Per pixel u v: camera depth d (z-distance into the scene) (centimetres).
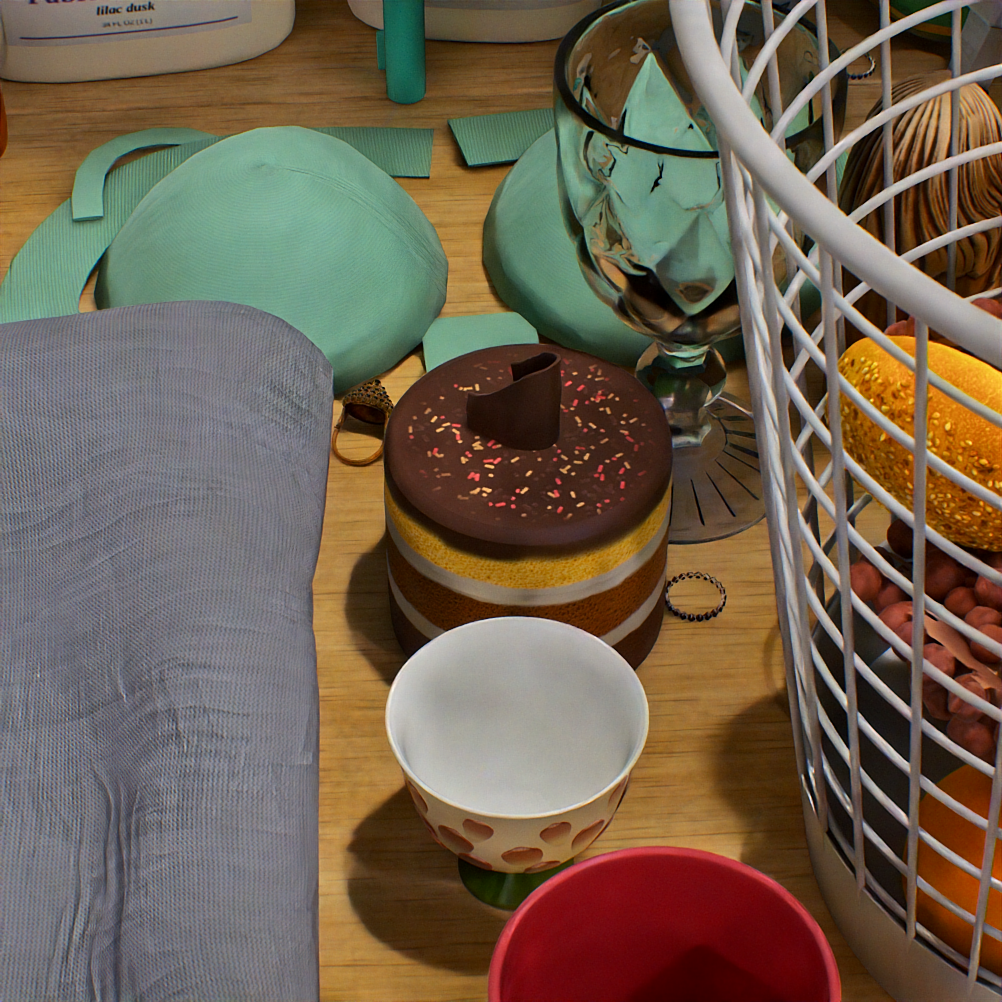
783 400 53.3
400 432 72.0
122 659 65.3
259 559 66.4
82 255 88.4
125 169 92.1
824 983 56.4
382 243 85.0
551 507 69.8
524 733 69.6
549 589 70.4
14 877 63.0
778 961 59.1
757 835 70.9
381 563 78.7
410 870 70.1
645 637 74.7
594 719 68.4
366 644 76.2
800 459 54.9
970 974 61.8
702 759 73.0
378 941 68.4
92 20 95.0
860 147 75.3
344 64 98.2
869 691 74.6
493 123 94.5
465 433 71.9
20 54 96.1
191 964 58.5
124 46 96.2
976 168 73.5
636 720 65.8
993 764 62.7
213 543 66.5
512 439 71.1
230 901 59.4
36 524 69.0
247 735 62.4
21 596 68.5
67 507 68.7
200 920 59.1
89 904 62.1
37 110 96.3
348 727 73.9
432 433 72.0
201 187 84.5
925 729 55.5
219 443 69.5
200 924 59.0
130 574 66.5
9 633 68.1
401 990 67.2
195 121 95.5
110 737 64.6
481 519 69.5
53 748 65.4
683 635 76.5
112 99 96.6
